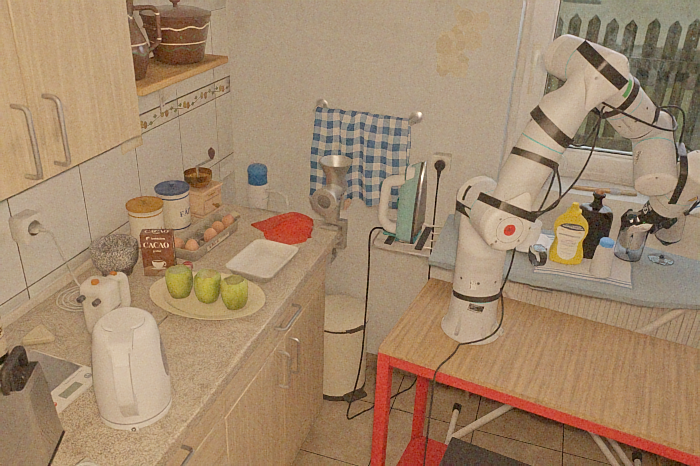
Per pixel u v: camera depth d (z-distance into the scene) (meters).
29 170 1.154
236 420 1.652
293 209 2.615
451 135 2.270
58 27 1.161
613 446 2.246
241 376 1.632
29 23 1.098
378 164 2.316
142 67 1.678
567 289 1.819
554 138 1.417
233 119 2.527
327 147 2.346
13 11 1.062
